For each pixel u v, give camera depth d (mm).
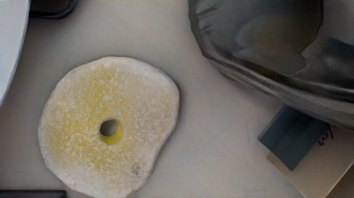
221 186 194
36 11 146
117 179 171
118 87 162
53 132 160
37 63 164
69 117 160
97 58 169
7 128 168
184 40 174
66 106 159
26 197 170
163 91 166
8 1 126
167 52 174
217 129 187
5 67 129
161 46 173
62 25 162
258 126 190
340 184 153
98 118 163
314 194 140
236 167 193
